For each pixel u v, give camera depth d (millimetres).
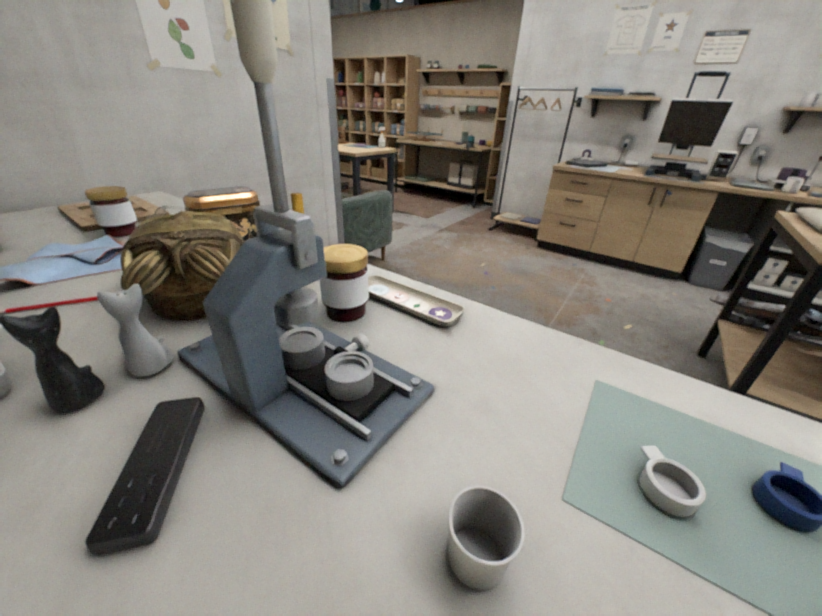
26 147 951
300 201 642
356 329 517
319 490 300
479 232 3825
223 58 1275
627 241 2953
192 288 489
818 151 2568
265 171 1553
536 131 3625
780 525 289
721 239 2622
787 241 1376
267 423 347
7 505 277
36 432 337
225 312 301
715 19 2608
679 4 2685
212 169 1367
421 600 236
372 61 5231
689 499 302
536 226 3615
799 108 2402
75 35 959
